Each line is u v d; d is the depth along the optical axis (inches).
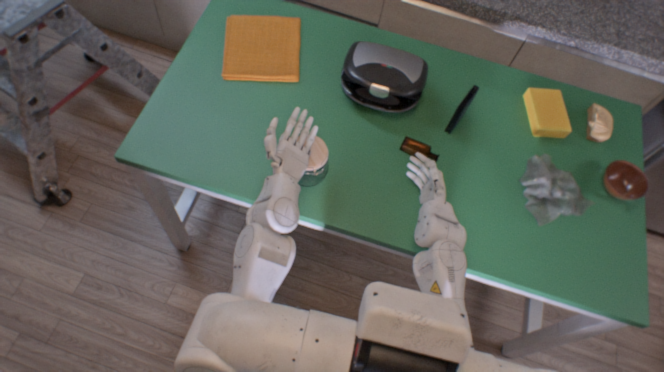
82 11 92.39
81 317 68.66
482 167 51.80
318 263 75.93
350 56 51.80
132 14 84.68
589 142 54.86
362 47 52.94
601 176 52.75
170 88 52.83
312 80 55.28
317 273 75.14
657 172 69.32
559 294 45.71
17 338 66.50
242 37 56.61
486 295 76.06
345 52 57.83
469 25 63.43
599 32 59.06
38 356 65.68
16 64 56.67
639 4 62.44
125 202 77.70
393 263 77.13
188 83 53.39
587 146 54.56
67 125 83.48
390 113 54.09
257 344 22.45
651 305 77.89
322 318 23.69
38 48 58.05
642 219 50.61
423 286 39.40
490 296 76.04
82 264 72.27
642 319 45.30
